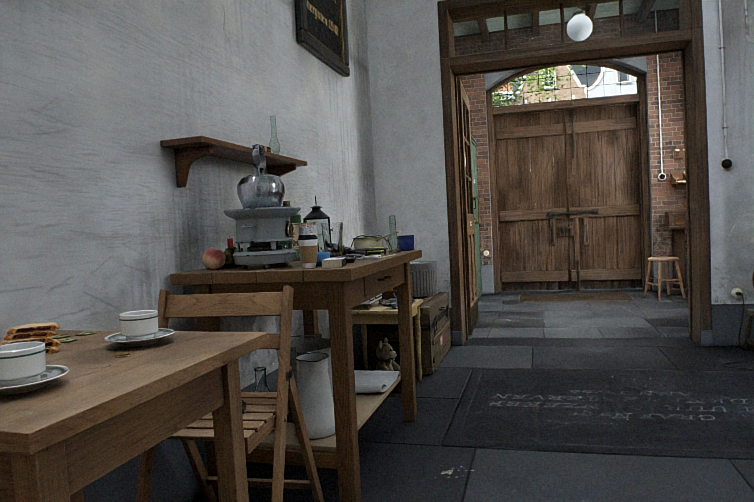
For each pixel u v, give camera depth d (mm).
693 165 3906
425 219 4379
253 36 2575
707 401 2754
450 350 4220
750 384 2974
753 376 3113
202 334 1256
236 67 2416
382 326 3584
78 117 1551
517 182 7378
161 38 1920
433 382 3385
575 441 2366
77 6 1554
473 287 5063
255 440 1388
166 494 1860
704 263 3846
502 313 5776
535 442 2382
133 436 908
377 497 1970
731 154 3767
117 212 1692
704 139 3797
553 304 6192
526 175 7341
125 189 1729
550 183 7265
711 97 3779
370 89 4434
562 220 7253
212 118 2221
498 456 2264
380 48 4391
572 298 6525
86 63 1584
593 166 7108
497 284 7401
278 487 1468
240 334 1234
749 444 2211
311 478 1780
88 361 1025
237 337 1200
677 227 6392
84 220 1563
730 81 3740
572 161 7155
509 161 7389
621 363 3574
